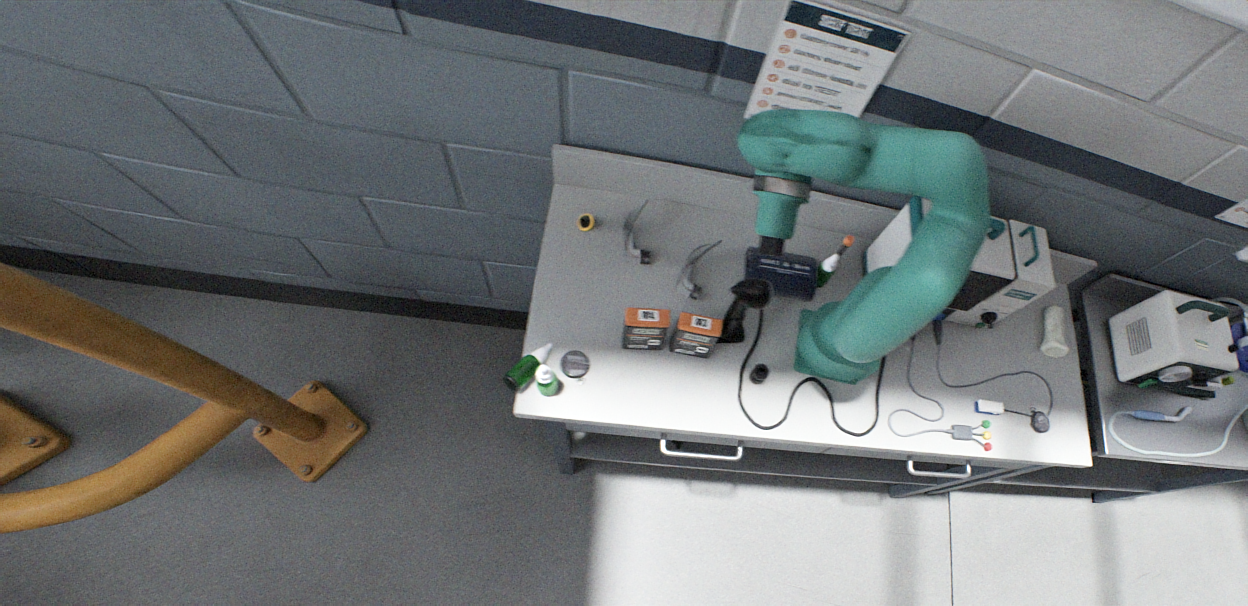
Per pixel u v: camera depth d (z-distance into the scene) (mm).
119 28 774
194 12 740
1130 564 2245
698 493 1842
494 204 1166
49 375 1433
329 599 1469
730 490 1873
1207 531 2420
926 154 621
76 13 760
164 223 1232
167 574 1384
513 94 874
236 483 1477
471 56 799
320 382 1583
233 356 1557
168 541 1402
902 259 667
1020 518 2150
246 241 1297
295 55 795
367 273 1453
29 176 1102
